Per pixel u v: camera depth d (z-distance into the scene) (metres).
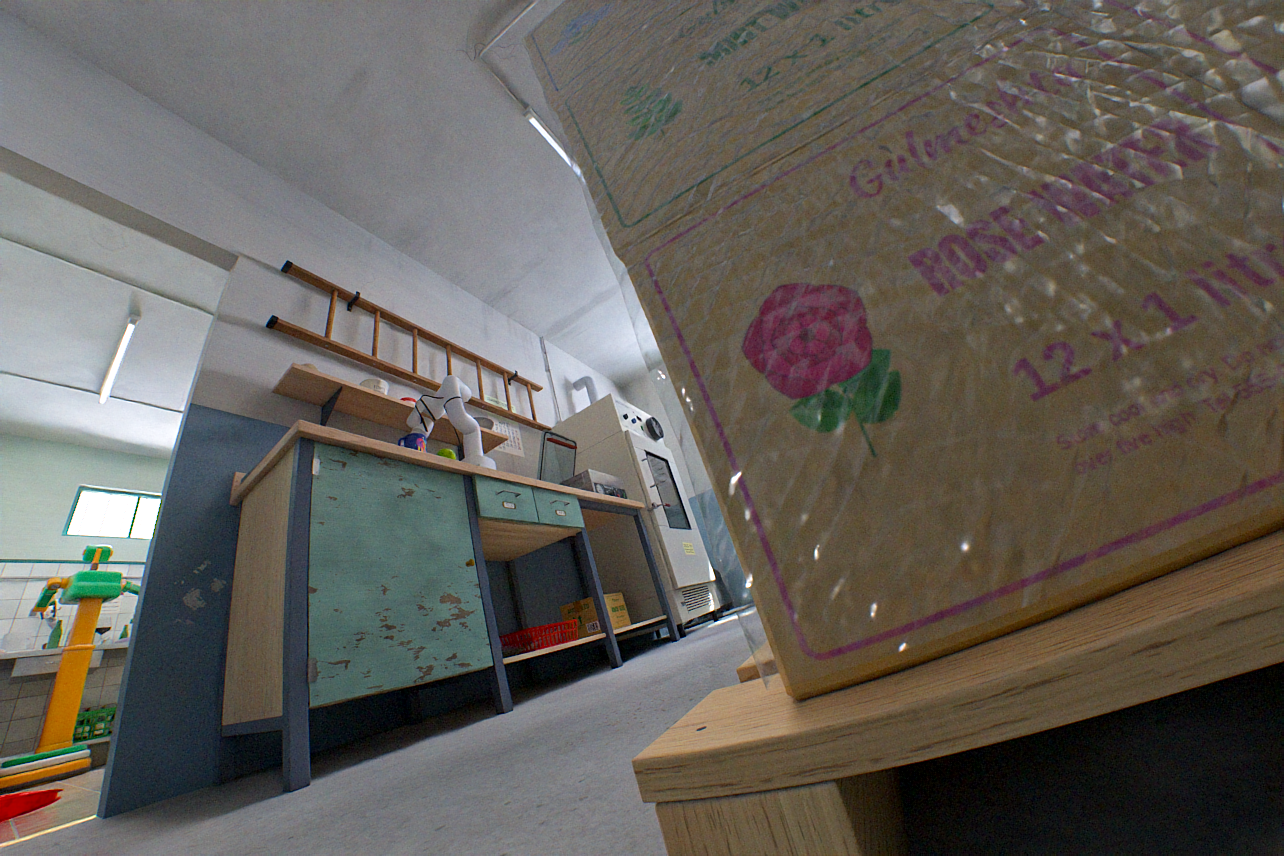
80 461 2.959
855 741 0.124
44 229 1.678
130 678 0.823
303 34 1.483
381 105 1.841
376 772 0.691
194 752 0.855
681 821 0.142
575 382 4.010
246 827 0.483
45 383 2.377
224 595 1.082
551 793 0.417
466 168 2.296
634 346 4.470
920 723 0.116
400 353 2.260
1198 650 0.085
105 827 0.609
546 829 0.328
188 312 2.392
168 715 0.849
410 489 1.271
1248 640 0.080
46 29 1.163
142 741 0.788
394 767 0.707
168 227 1.372
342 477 1.078
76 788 1.276
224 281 2.316
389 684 0.913
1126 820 0.135
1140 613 0.101
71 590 2.126
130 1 1.196
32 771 1.680
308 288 1.862
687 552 2.835
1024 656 0.113
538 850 0.292
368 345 2.071
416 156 2.130
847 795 0.127
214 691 0.952
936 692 0.118
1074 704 0.097
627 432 2.967
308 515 0.946
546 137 2.213
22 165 1.033
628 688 1.061
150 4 1.224
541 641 1.780
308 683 0.770
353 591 0.957
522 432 2.976
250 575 1.001
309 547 0.913
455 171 2.289
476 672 1.244
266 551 0.972
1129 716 0.192
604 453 2.989
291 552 0.871
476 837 0.339
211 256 1.537
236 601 1.020
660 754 0.156
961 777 0.213
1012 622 0.136
